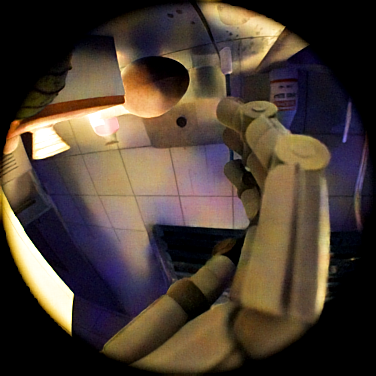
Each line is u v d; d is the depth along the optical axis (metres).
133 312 1.423
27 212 0.472
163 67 0.138
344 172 0.433
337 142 0.403
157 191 0.643
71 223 0.931
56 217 0.952
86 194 0.763
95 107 0.093
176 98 0.158
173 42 0.125
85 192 0.758
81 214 0.854
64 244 1.110
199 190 0.592
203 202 0.613
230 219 0.619
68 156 0.677
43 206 0.529
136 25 0.084
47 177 0.789
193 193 0.605
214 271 0.067
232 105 0.057
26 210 0.469
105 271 1.125
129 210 0.736
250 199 0.074
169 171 0.585
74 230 0.960
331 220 0.515
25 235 0.120
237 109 0.056
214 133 0.476
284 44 0.135
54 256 1.312
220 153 0.508
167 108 0.165
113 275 1.120
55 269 1.480
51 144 0.349
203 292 0.061
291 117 0.328
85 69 0.083
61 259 1.279
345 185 0.449
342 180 0.445
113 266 1.049
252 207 0.072
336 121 0.380
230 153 0.191
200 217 0.651
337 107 0.364
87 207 0.809
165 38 0.114
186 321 0.051
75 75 0.079
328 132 0.399
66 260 1.252
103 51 0.090
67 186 0.775
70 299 0.151
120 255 0.952
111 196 0.723
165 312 0.052
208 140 0.495
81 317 1.555
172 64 0.140
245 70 0.308
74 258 1.178
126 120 0.533
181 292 0.060
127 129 0.548
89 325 1.475
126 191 0.685
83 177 0.713
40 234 1.162
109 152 0.612
